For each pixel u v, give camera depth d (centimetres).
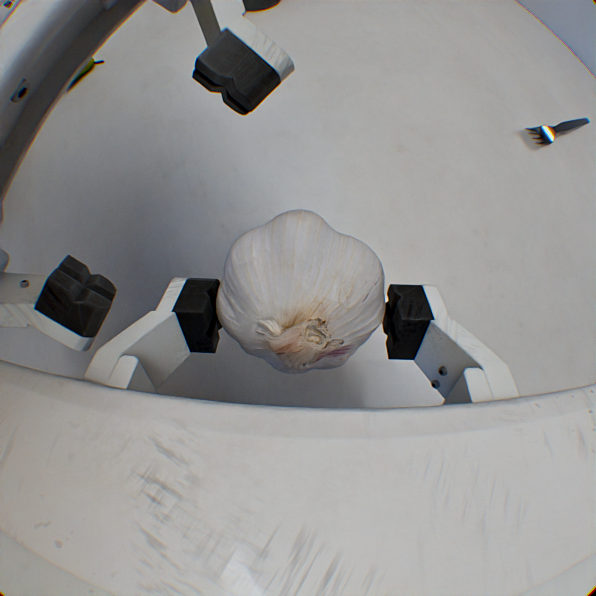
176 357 8.7
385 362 25.8
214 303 9.3
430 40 29.6
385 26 30.3
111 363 6.6
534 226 25.9
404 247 26.8
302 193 28.1
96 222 29.8
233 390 26.5
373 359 25.9
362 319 7.9
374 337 26.1
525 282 25.4
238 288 7.7
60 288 5.8
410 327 8.1
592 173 25.8
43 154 32.4
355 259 7.8
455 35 29.5
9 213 31.8
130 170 30.1
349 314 7.6
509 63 28.5
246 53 5.1
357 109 28.8
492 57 28.7
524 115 27.4
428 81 28.7
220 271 27.8
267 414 5.0
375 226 27.2
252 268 7.6
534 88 27.7
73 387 5.2
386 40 29.9
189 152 29.7
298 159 28.5
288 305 7.4
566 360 24.0
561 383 23.8
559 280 25.0
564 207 25.8
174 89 31.2
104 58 33.9
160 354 8.1
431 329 7.9
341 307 7.4
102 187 30.3
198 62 5.0
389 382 25.6
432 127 28.0
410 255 26.7
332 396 25.8
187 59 31.8
